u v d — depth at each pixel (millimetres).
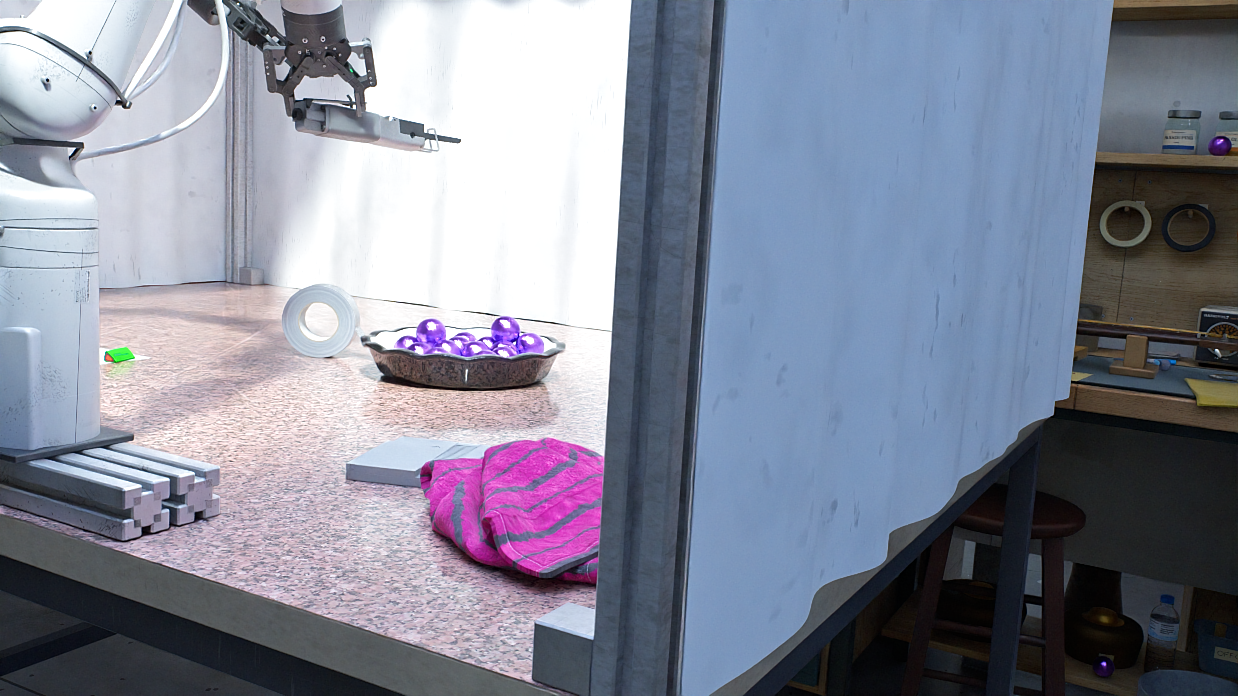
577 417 1332
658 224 573
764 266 612
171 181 2393
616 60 2044
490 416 1309
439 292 2296
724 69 539
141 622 814
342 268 2431
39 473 861
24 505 874
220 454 1075
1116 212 2574
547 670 627
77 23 855
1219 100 2473
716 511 605
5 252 862
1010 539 1724
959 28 905
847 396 798
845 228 746
